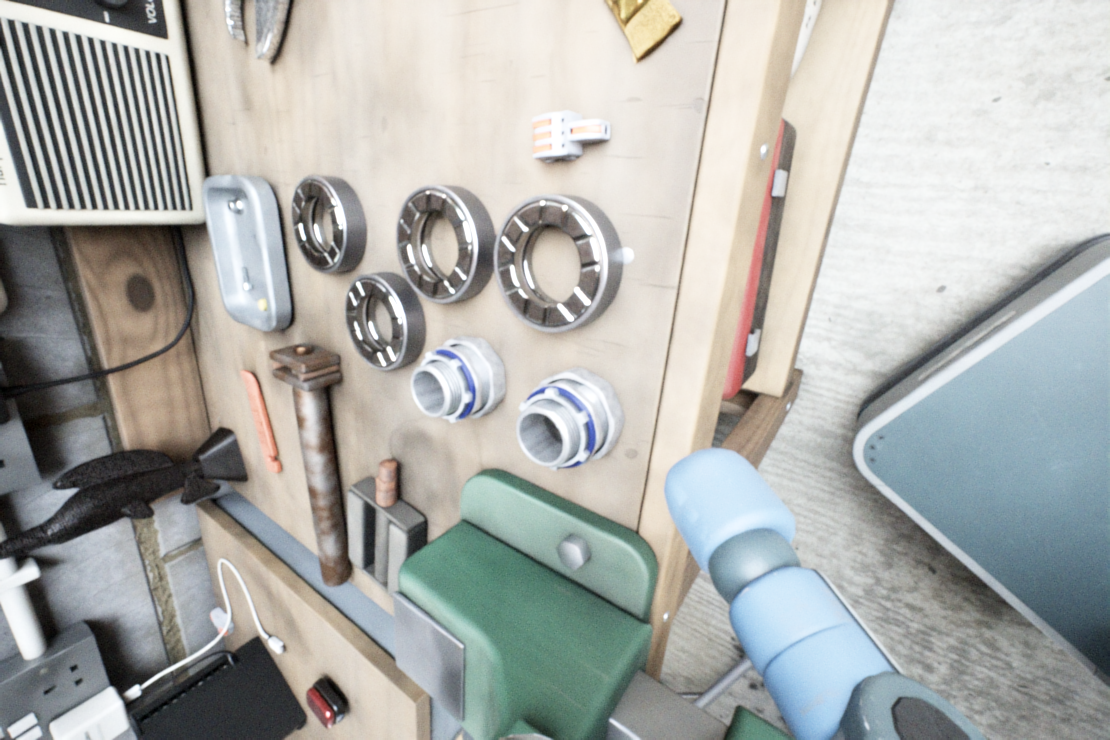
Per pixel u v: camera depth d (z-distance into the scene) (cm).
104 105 38.2
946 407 70.0
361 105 31.8
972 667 98.4
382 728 47.3
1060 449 64.3
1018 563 69.8
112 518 50.2
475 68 26.0
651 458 25.7
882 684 7.8
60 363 51.2
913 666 104.7
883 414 74.8
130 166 40.4
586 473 28.4
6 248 46.2
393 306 31.9
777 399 86.3
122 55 38.0
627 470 26.7
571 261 25.5
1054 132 74.7
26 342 48.8
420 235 30.7
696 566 51.5
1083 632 67.6
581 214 22.5
